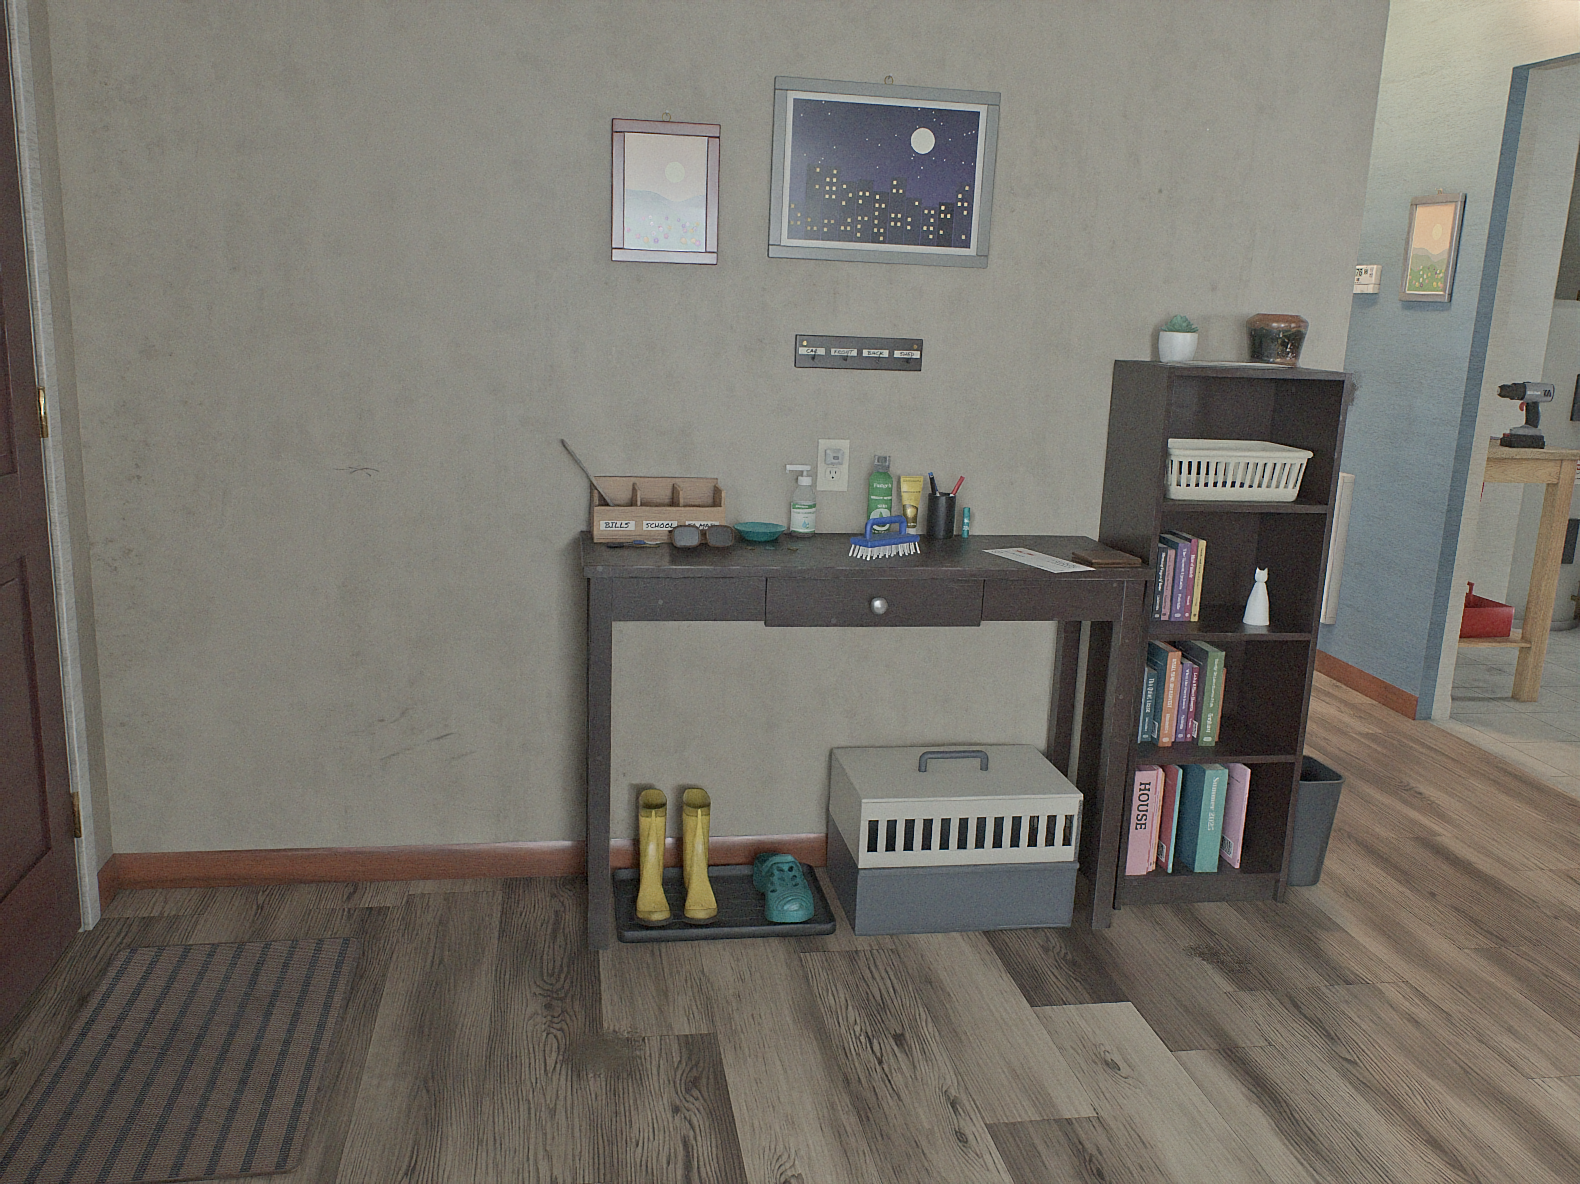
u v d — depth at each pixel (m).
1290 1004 2.622
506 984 2.576
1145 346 3.018
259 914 2.817
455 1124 2.142
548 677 2.961
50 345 2.493
